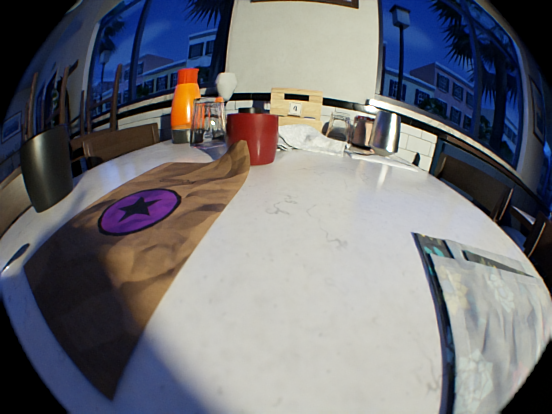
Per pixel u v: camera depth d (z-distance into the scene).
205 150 0.293
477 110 0.549
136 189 0.135
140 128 0.586
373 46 0.523
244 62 0.639
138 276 0.059
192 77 0.314
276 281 0.071
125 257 0.067
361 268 0.080
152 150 0.312
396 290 0.067
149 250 0.074
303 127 0.404
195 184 0.151
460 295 0.056
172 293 0.058
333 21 0.488
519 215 0.262
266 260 0.081
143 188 0.138
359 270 0.079
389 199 0.160
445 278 0.068
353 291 0.068
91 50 0.463
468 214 0.154
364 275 0.076
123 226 0.087
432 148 0.704
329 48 0.569
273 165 0.222
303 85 0.675
